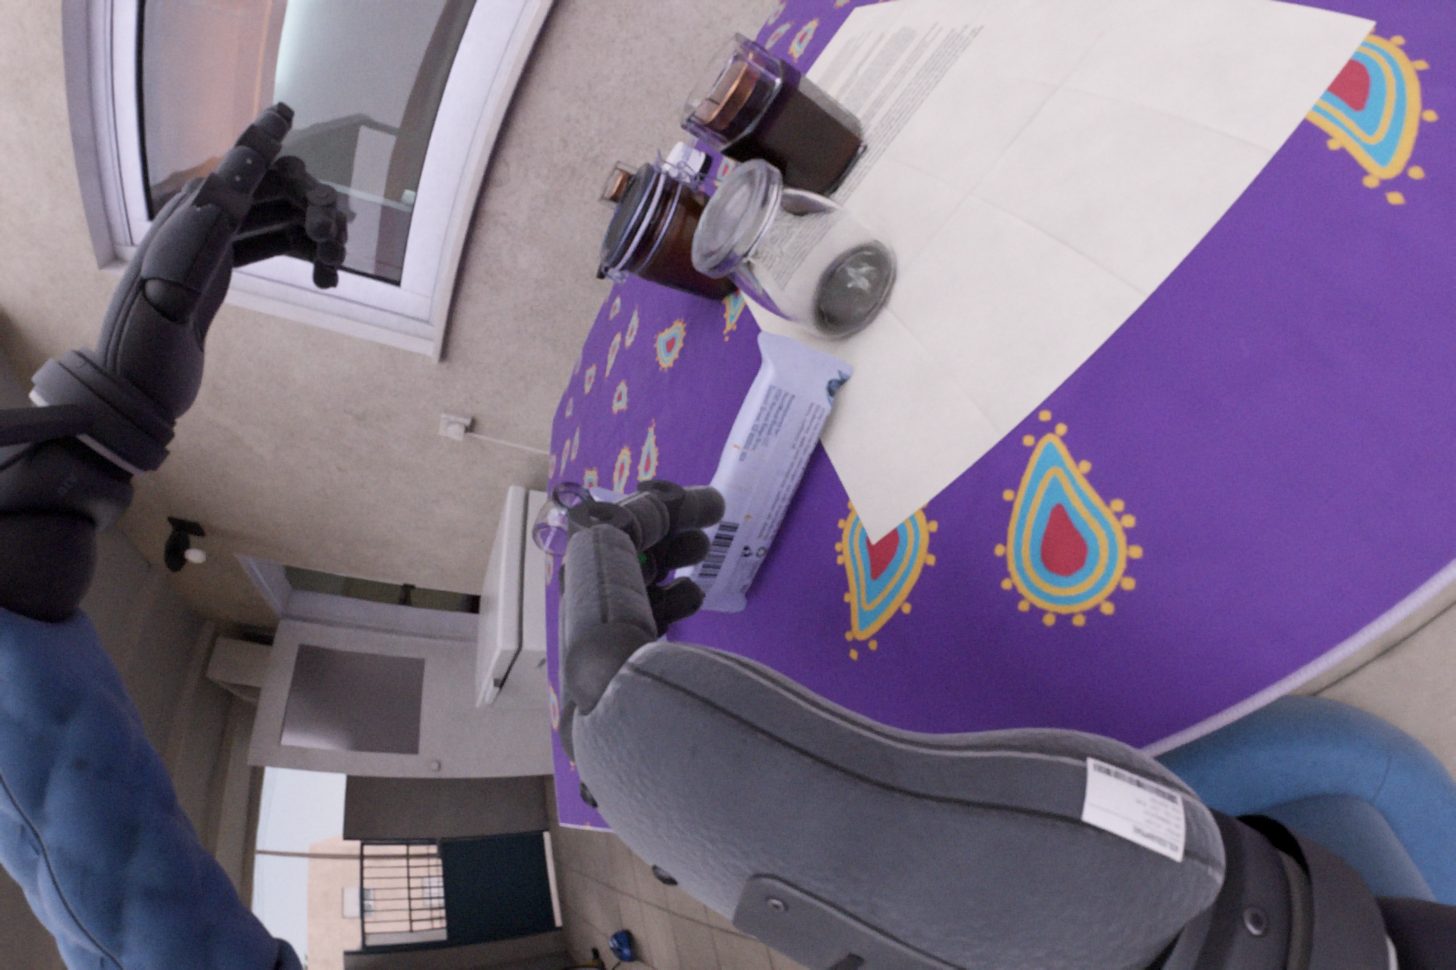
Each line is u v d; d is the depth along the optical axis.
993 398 0.152
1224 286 0.085
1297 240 0.065
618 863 1.860
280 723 1.365
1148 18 0.095
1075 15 0.123
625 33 0.550
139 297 0.080
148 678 0.986
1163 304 0.101
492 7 0.489
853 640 0.182
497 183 0.694
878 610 0.175
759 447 0.201
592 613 0.072
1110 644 0.099
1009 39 0.157
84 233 0.338
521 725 2.171
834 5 0.333
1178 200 0.096
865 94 0.257
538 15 0.473
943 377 0.174
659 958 1.338
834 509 0.211
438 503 1.336
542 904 2.551
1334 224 0.055
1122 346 0.113
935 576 0.157
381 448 1.090
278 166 0.125
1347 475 0.054
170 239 0.085
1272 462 0.071
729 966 1.016
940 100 0.196
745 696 0.054
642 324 0.559
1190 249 0.093
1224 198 0.082
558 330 0.990
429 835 2.470
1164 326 0.101
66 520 0.061
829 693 0.184
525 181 0.709
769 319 0.299
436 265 0.832
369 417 0.998
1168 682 0.081
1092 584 0.108
